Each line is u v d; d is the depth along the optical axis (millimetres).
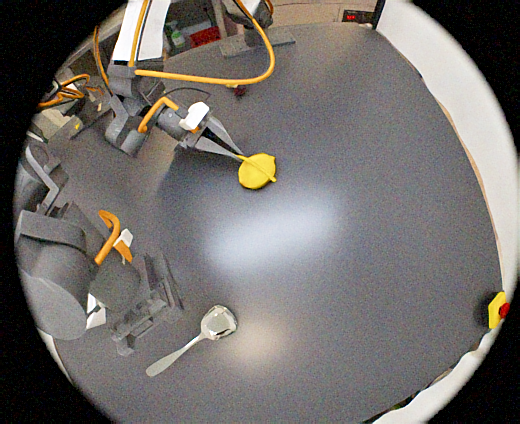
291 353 358
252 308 376
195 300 380
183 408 332
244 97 457
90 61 1056
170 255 396
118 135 271
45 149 118
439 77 400
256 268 389
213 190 417
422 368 332
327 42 497
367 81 464
